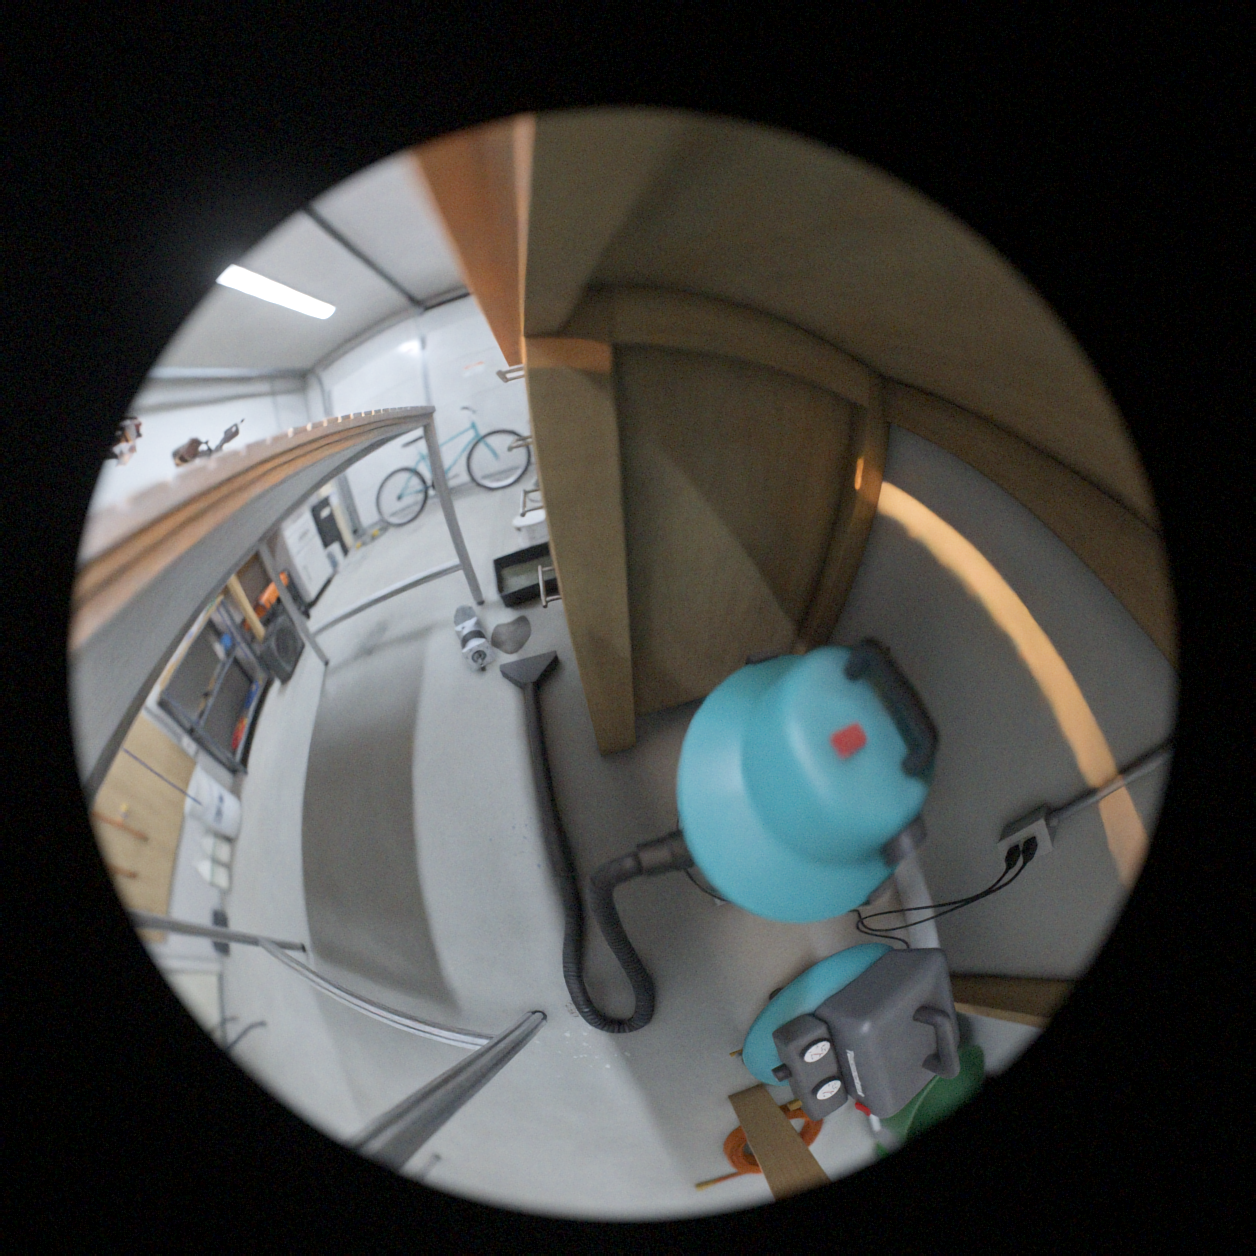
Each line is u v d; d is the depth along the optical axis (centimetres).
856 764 19.9
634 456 32.0
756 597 55.3
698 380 24.9
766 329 15.8
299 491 38.3
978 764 22.3
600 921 34.8
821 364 18.9
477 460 243.1
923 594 35.4
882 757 19.6
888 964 13.3
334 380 78.5
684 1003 31.6
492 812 65.3
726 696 38.4
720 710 36.9
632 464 32.8
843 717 23.0
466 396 183.7
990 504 12.3
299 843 44.2
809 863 21.5
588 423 24.8
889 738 20.6
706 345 18.6
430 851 56.5
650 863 32.5
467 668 96.3
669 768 72.0
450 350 131.5
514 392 199.5
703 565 47.0
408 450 200.4
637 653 57.6
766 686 36.4
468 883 52.3
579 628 44.7
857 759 20.2
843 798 18.6
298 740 74.0
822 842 19.8
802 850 21.7
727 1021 25.4
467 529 178.6
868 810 17.3
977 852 15.6
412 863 53.2
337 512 187.6
